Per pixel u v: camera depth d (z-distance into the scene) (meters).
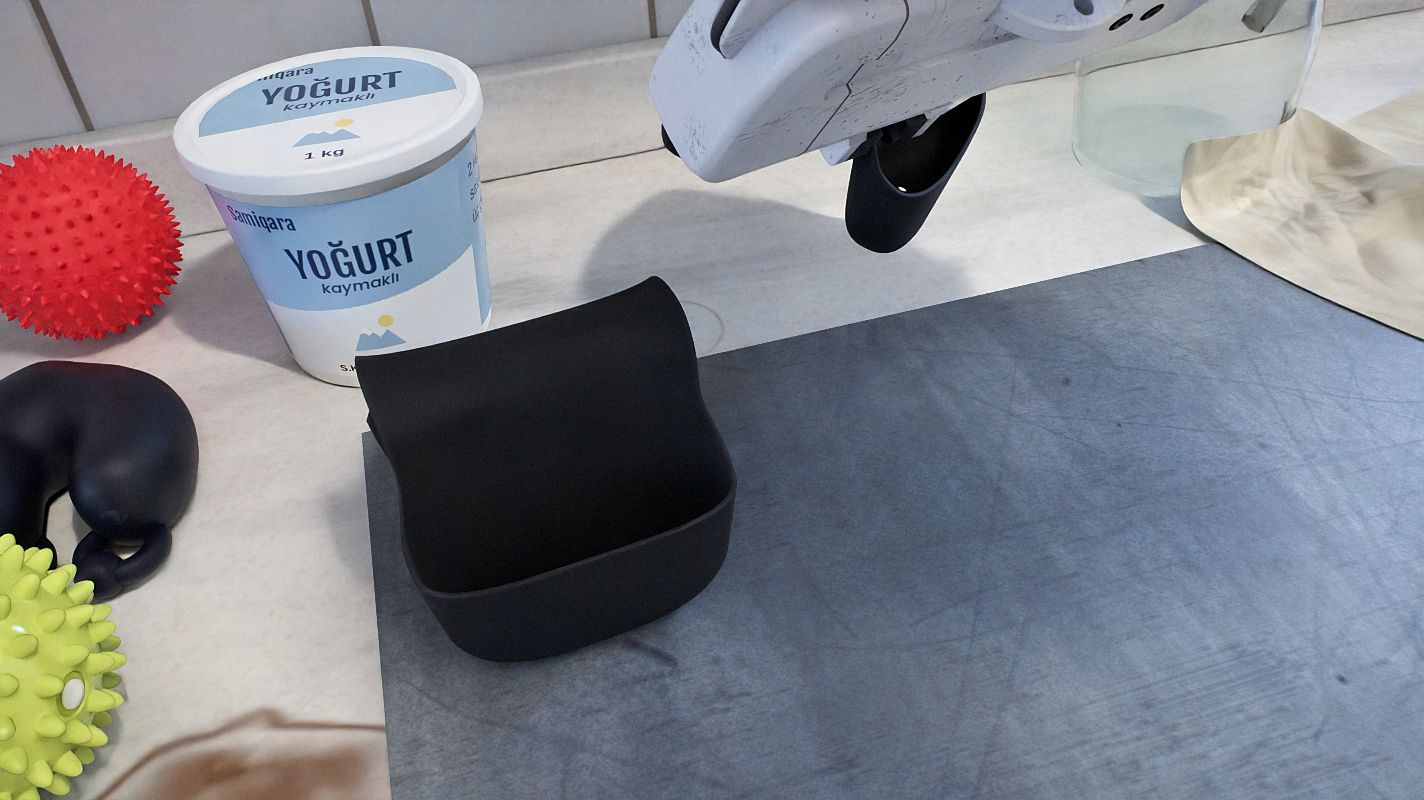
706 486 0.384
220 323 0.542
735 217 0.594
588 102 0.628
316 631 0.390
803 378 0.480
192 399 0.496
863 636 0.371
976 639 0.368
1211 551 0.392
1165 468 0.425
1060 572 0.388
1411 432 0.433
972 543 0.401
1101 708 0.345
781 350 0.496
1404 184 0.548
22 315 0.502
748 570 0.397
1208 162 0.554
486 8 0.603
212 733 0.358
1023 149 0.636
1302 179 0.588
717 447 0.373
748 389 0.476
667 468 0.381
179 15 0.562
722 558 0.378
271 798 0.339
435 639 0.380
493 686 0.364
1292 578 0.381
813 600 0.385
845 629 0.374
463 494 0.357
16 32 0.546
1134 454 0.432
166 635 0.392
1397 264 0.520
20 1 0.539
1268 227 0.551
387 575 0.404
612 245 0.579
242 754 0.352
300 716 0.362
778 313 0.523
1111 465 0.428
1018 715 0.345
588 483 0.376
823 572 0.394
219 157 0.431
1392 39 0.725
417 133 0.438
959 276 0.539
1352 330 0.485
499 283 0.556
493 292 0.550
